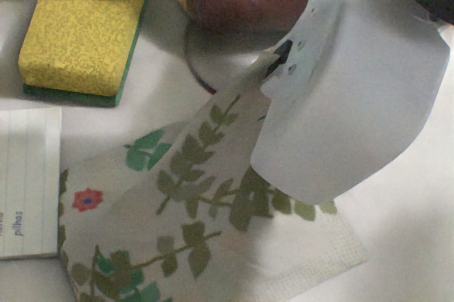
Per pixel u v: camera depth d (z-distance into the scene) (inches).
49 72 31.49
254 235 29.85
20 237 30.10
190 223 28.58
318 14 24.78
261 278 29.47
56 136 31.59
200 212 28.65
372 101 21.93
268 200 30.10
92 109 32.23
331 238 29.99
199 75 32.69
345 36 22.06
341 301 29.17
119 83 31.87
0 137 31.63
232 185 29.13
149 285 28.53
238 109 27.57
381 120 22.00
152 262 28.45
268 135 23.33
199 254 29.02
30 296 29.49
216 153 28.00
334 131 22.12
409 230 30.09
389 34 22.58
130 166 31.20
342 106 21.86
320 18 24.54
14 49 33.33
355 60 21.95
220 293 29.22
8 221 30.34
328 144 22.33
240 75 27.18
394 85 22.15
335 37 22.03
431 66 22.79
